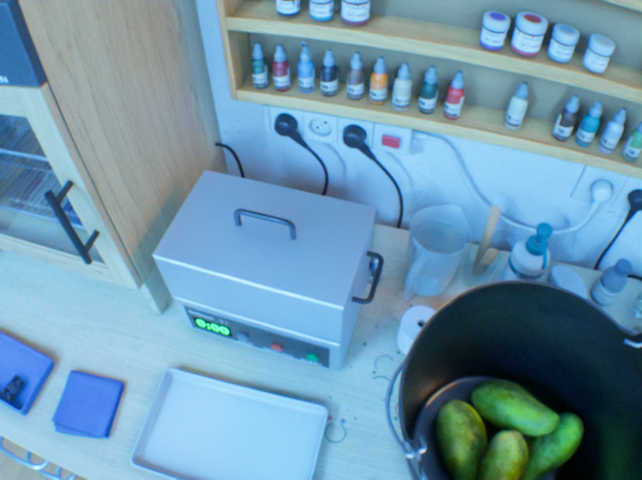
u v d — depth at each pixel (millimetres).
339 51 742
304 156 951
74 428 734
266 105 824
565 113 660
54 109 499
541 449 643
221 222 708
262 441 733
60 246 825
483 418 717
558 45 581
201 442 732
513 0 598
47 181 885
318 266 659
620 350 598
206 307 753
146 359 821
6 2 388
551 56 600
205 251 678
